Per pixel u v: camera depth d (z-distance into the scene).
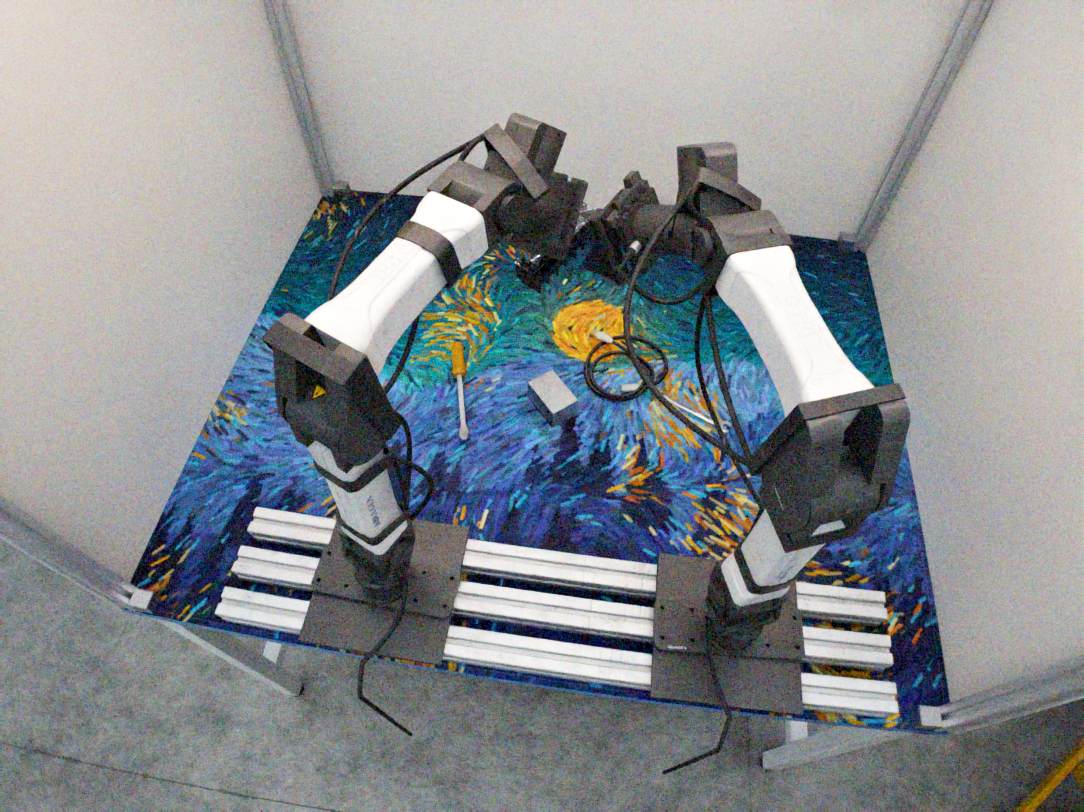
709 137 1.209
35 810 1.349
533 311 1.233
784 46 1.044
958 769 1.426
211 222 1.028
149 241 0.884
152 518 0.966
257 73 1.091
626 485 1.027
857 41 1.016
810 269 1.307
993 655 0.762
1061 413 0.699
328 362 0.512
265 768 1.429
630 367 1.159
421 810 1.389
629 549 0.966
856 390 0.504
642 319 1.224
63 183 0.714
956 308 0.956
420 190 1.414
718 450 1.064
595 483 1.028
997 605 0.770
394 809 1.389
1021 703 0.656
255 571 0.899
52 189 0.699
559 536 0.977
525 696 1.532
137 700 1.503
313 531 0.936
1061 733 1.461
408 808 1.391
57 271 0.726
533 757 1.455
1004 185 0.852
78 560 0.781
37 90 0.653
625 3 1.028
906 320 1.121
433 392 1.125
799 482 0.509
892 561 0.954
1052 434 0.711
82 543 0.818
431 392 1.125
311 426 0.570
